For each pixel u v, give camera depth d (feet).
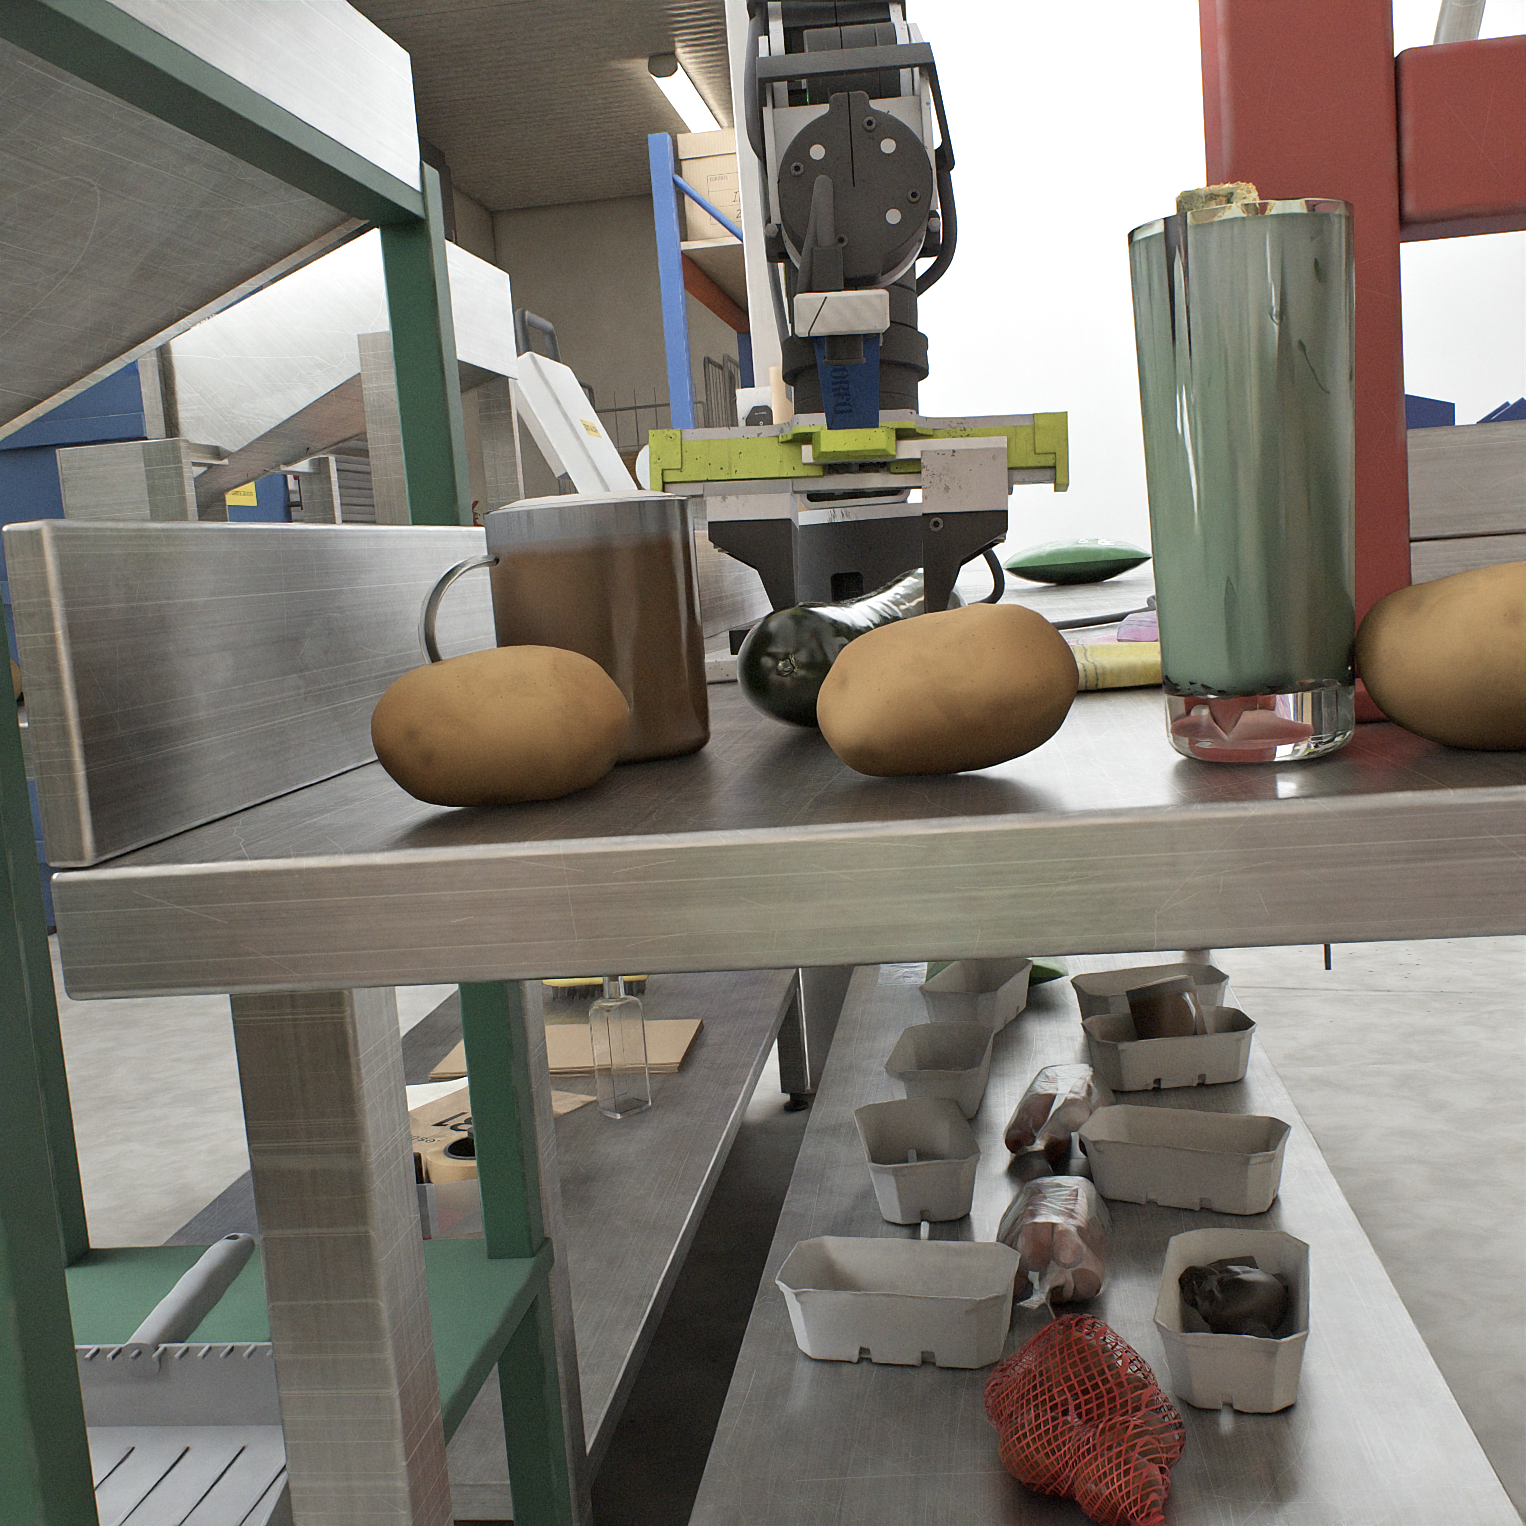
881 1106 5.838
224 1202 5.983
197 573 1.848
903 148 2.218
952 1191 5.277
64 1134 3.728
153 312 3.070
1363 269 1.953
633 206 31.880
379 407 3.944
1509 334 12.798
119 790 1.656
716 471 2.500
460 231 30.139
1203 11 2.036
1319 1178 5.415
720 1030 7.653
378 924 1.573
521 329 7.590
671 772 1.973
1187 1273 4.438
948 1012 7.220
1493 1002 9.694
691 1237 5.528
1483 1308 6.055
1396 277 1.952
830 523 3.373
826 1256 4.725
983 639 1.678
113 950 1.611
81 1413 1.841
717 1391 5.897
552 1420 3.628
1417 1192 7.116
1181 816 1.465
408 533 2.535
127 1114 9.641
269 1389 2.906
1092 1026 6.628
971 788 1.660
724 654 3.426
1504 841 1.432
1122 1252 4.982
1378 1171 7.373
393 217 3.248
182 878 1.592
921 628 1.736
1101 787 1.601
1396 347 1.962
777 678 2.159
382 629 2.402
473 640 2.822
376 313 3.999
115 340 3.078
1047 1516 3.678
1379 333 1.960
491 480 4.883
